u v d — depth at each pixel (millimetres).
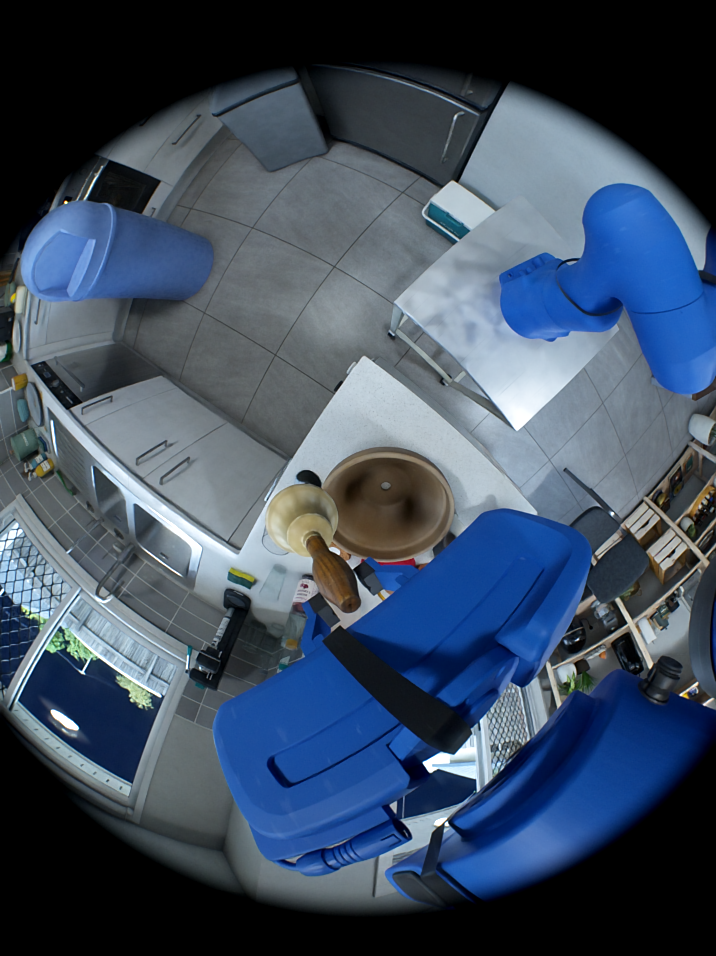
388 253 898
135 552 952
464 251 324
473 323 407
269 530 248
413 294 389
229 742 58
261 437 1514
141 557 966
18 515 455
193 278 856
